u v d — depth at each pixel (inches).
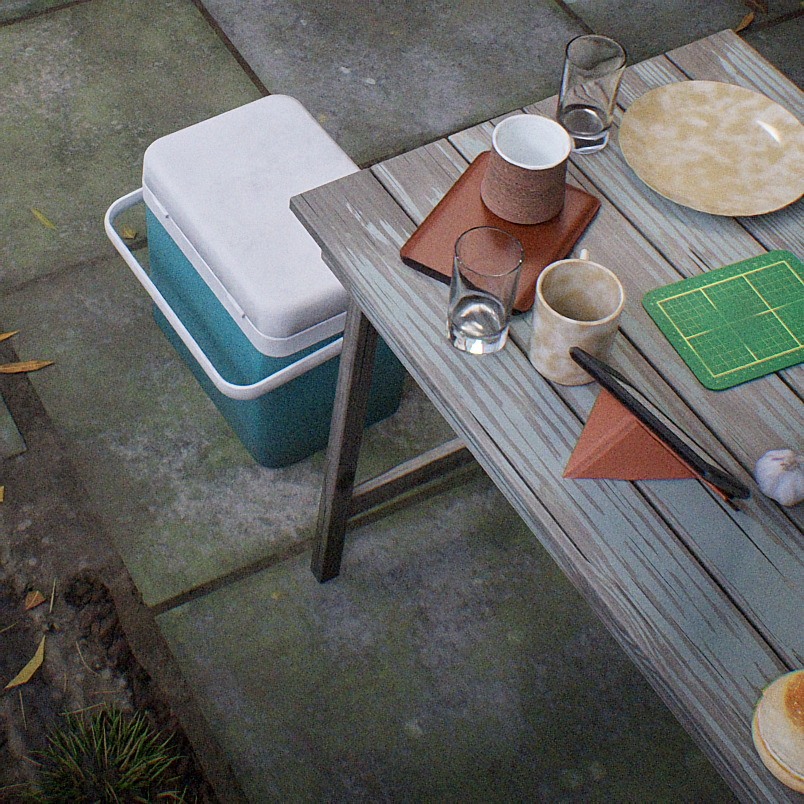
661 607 58.13
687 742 84.33
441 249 69.24
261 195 92.55
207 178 93.47
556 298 65.76
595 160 73.74
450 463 88.98
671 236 70.53
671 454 61.62
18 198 111.12
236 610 89.50
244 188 92.93
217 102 117.83
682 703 55.72
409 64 120.76
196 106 117.53
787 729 53.05
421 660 87.47
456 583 90.70
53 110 117.19
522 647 88.02
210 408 98.97
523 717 85.24
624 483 61.75
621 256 69.72
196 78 119.61
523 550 92.18
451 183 72.70
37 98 118.06
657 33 123.26
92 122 116.34
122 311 104.23
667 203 71.89
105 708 85.60
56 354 101.80
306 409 93.33
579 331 62.60
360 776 83.01
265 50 121.79
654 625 57.64
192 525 93.26
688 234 70.62
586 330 62.53
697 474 59.69
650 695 86.12
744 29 123.77
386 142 115.03
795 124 74.49
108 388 99.99
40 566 91.34
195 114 116.95
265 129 96.29
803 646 57.09
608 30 123.48
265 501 94.39
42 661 87.44
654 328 66.98
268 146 95.30
